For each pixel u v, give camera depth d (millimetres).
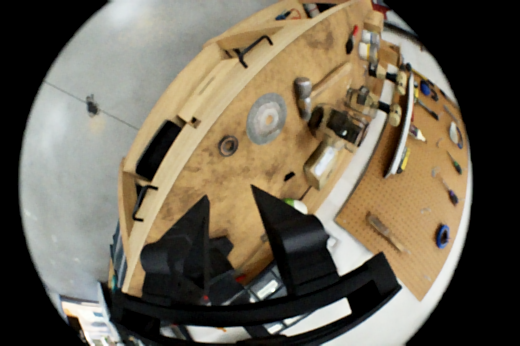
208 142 204
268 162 325
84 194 664
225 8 526
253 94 200
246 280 684
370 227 472
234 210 348
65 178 485
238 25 555
